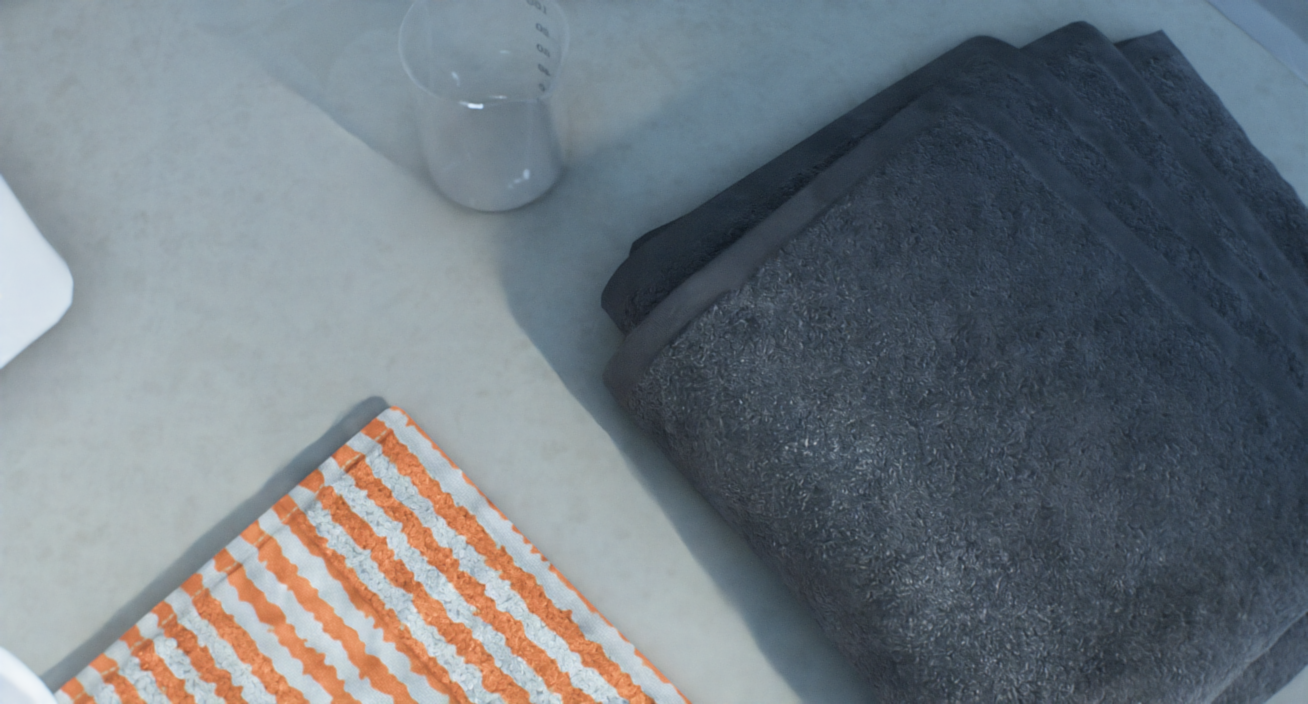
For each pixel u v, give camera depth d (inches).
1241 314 16.94
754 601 16.29
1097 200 17.39
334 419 17.06
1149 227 17.43
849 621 15.11
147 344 17.39
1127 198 17.60
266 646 15.67
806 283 16.71
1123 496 15.69
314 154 18.66
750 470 15.75
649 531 16.61
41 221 18.10
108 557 16.18
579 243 18.21
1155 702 14.40
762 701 15.78
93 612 15.88
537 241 18.20
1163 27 20.17
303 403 17.14
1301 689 15.93
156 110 18.90
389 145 18.75
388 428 16.87
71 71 19.16
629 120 19.04
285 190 18.41
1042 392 16.22
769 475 15.65
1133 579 15.26
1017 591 15.13
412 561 16.18
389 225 18.23
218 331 17.50
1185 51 19.99
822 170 17.71
